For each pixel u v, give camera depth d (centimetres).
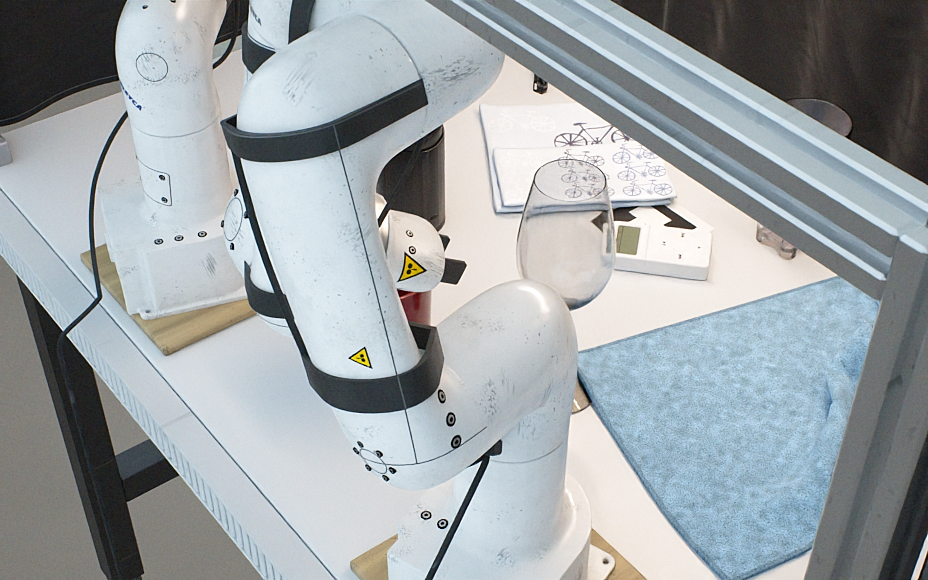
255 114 68.8
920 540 51.4
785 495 108.4
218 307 125.6
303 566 105.0
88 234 135.3
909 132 133.0
